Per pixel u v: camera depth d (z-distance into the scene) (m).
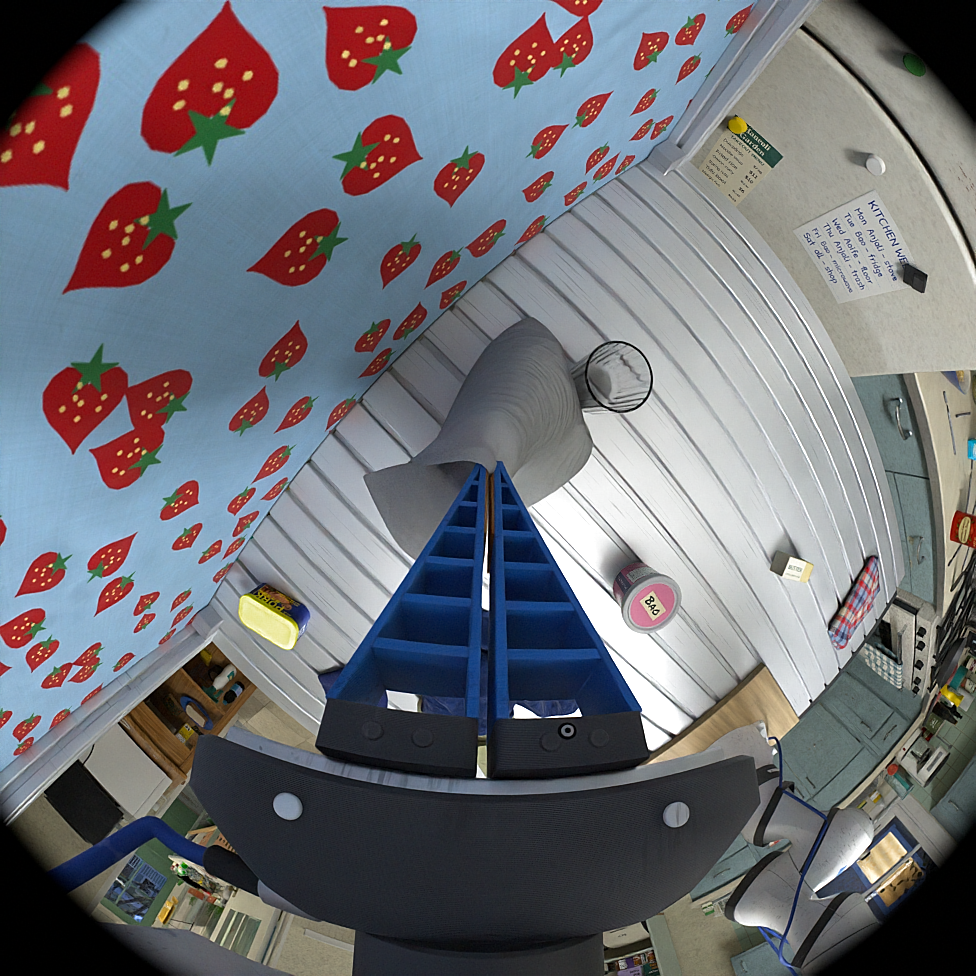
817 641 0.452
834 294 0.364
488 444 0.169
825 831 0.153
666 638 0.442
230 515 0.315
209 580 0.381
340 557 0.428
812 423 0.406
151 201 0.055
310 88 0.062
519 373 0.241
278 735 1.500
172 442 0.160
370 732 0.058
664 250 0.374
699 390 0.398
